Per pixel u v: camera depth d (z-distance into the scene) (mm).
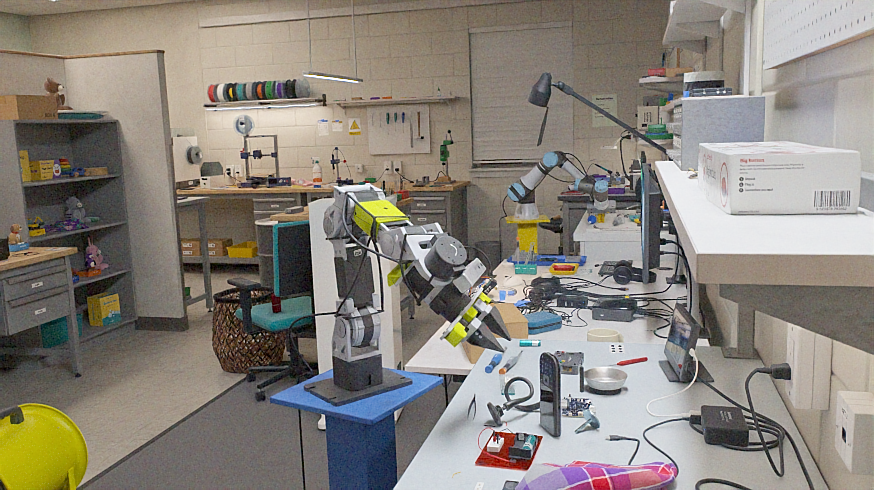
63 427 2705
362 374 1433
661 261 3326
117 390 4091
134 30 7654
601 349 1687
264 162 7506
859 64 910
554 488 989
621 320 2353
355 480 1452
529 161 6810
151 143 5091
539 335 2239
